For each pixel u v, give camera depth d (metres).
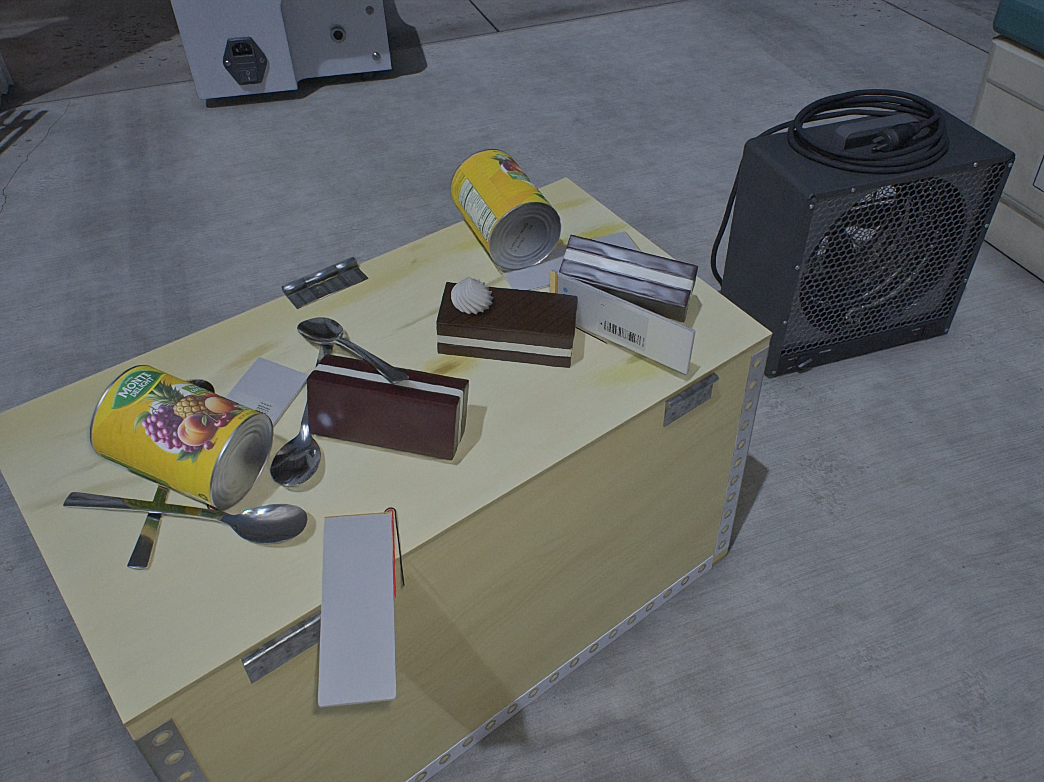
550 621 0.866
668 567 0.975
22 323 1.449
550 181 1.744
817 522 1.099
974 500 1.118
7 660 0.992
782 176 1.143
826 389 1.276
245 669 0.614
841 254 1.362
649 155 1.810
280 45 1.965
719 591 1.028
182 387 0.657
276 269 1.545
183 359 0.780
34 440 0.714
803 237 1.138
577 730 0.910
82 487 0.686
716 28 2.297
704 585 1.035
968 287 1.445
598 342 0.818
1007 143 1.437
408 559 0.667
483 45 2.264
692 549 0.990
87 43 2.336
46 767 0.901
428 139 1.892
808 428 1.219
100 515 0.670
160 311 1.463
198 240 1.621
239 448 0.646
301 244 1.602
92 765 0.901
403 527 0.674
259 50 1.959
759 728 0.906
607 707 0.927
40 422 0.727
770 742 0.895
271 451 0.717
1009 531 1.081
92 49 2.306
